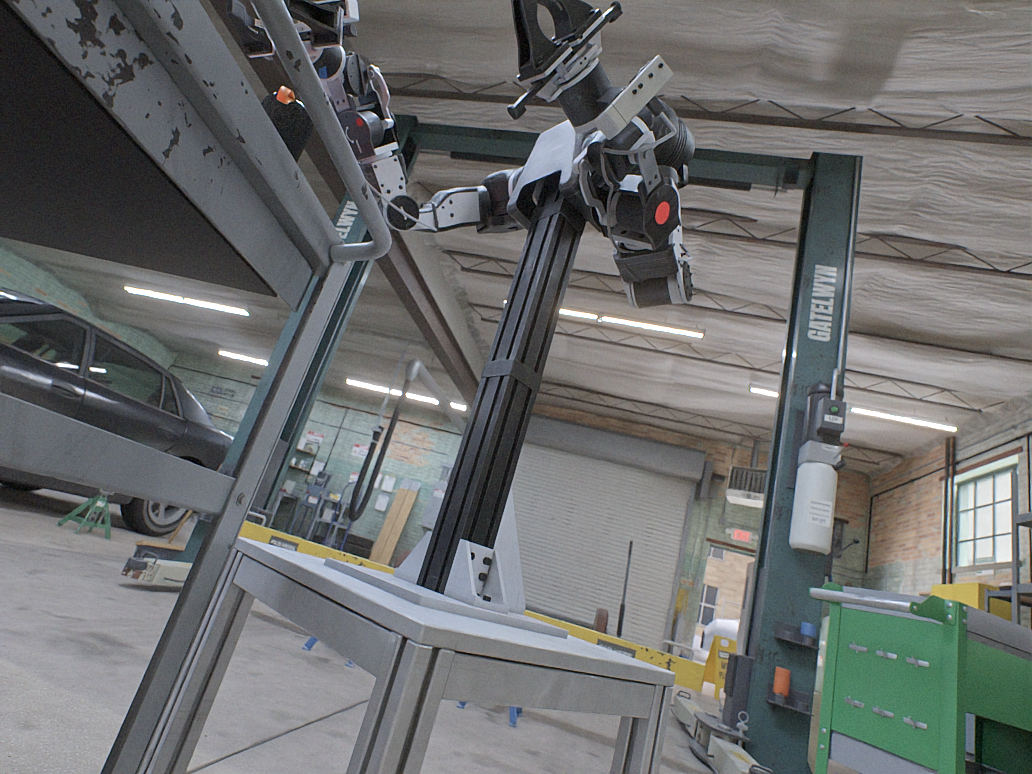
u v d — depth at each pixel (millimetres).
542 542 9853
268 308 8340
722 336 6502
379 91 4429
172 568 2654
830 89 3282
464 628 472
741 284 5401
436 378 9076
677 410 9152
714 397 8023
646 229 652
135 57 432
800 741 2453
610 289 6298
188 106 490
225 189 557
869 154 3688
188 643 614
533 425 10243
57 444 413
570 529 9869
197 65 454
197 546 3266
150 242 663
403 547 10287
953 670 1305
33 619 1679
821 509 2587
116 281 9202
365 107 873
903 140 3541
